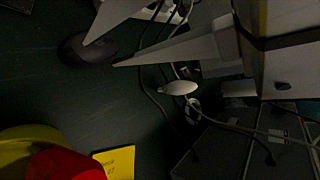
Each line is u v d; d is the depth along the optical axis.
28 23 0.154
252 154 0.240
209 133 0.391
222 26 0.063
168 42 0.087
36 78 0.153
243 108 0.501
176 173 0.271
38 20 0.161
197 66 0.422
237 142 0.317
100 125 0.199
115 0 0.062
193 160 0.292
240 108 0.508
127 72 0.247
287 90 0.061
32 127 0.119
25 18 0.152
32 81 0.150
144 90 0.264
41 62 0.159
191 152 0.326
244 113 0.458
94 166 0.056
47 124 0.155
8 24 0.141
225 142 0.329
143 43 0.287
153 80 0.293
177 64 0.370
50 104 0.160
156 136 0.278
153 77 0.295
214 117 0.504
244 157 0.263
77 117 0.179
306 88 0.057
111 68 0.225
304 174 0.175
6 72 0.136
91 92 0.196
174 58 0.093
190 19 0.414
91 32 0.088
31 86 0.149
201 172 0.256
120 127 0.222
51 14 0.172
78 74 0.187
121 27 0.251
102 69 0.213
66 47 0.158
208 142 0.348
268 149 0.205
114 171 0.196
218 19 0.069
